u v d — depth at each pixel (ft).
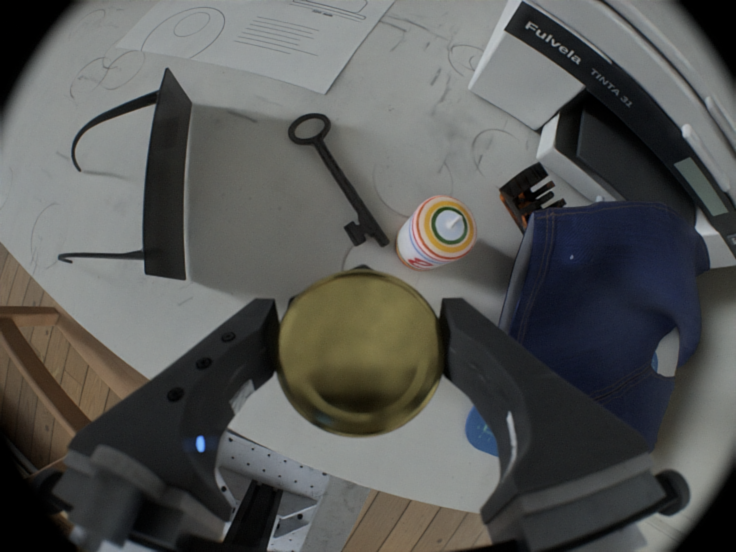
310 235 0.668
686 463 0.942
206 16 0.696
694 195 0.560
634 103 0.479
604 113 0.635
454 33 0.808
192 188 0.641
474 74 0.731
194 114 0.660
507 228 0.739
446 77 0.774
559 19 0.421
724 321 1.065
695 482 0.825
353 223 0.660
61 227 0.568
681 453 1.008
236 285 0.633
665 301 0.640
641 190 0.622
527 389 0.225
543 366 0.249
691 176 0.519
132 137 0.628
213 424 0.244
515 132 0.783
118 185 0.610
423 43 0.782
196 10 0.694
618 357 0.735
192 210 0.635
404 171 0.717
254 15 0.717
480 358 0.286
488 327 0.310
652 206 0.579
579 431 0.178
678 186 0.667
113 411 0.177
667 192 0.648
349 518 1.384
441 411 0.663
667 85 0.379
